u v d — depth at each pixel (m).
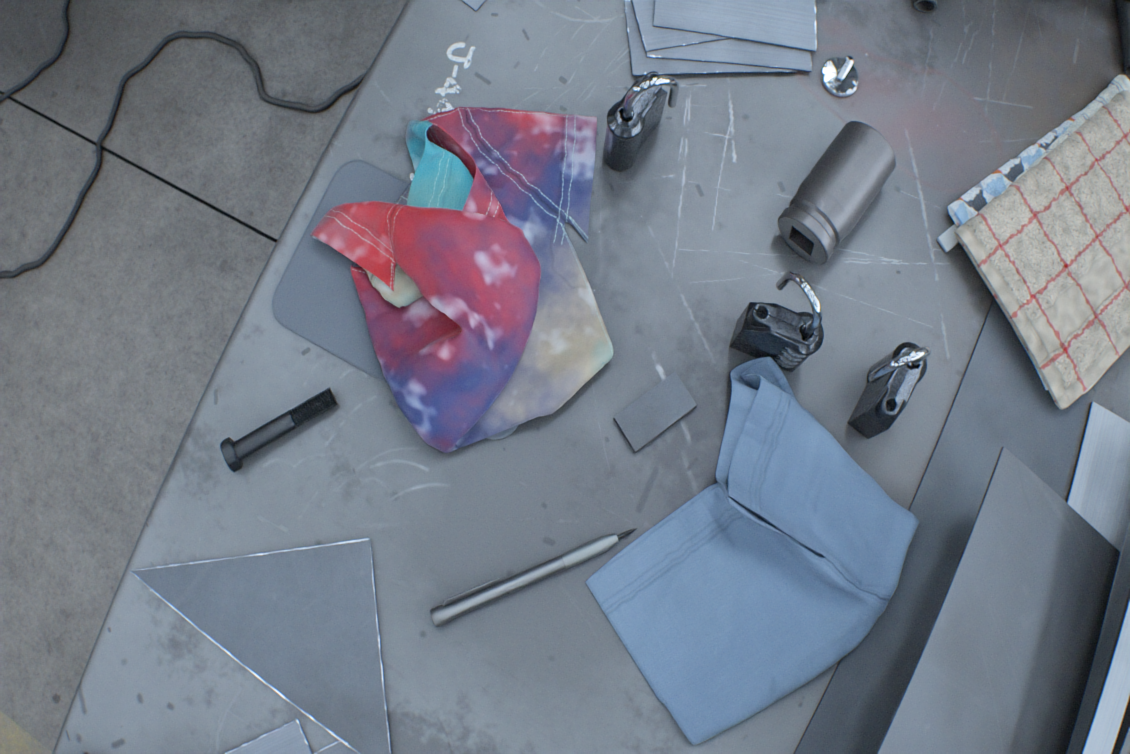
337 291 0.673
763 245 0.685
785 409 0.642
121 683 0.623
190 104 1.615
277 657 0.627
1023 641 0.582
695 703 0.618
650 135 0.699
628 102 0.613
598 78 0.707
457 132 0.695
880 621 0.634
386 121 0.699
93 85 1.623
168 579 0.636
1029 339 0.652
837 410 0.664
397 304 0.644
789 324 0.612
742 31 0.708
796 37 0.708
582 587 0.641
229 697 0.624
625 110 0.625
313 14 1.647
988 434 0.658
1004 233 0.665
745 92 0.706
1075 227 0.668
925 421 0.663
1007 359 0.669
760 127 0.701
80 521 1.481
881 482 0.655
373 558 0.643
